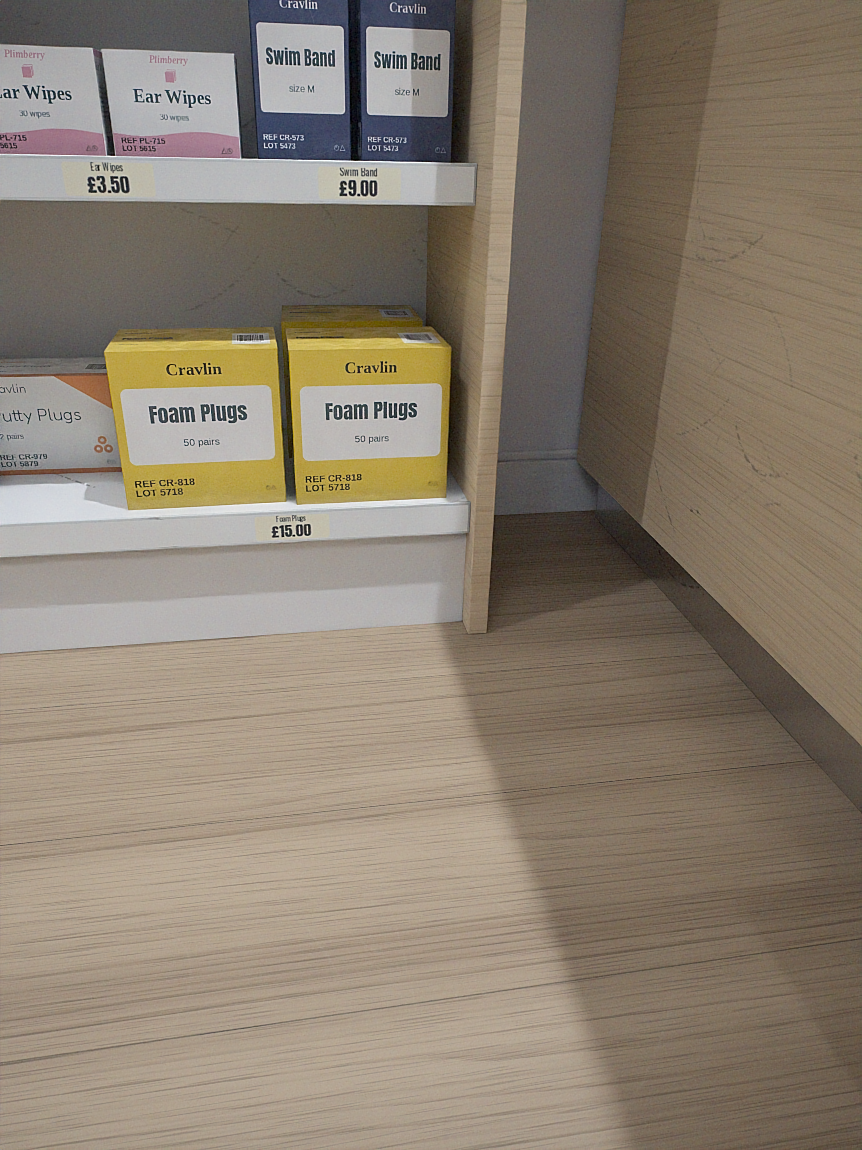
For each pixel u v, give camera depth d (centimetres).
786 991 53.9
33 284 97.6
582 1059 49.5
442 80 75.3
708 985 54.1
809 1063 49.6
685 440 88.4
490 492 85.4
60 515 83.0
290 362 80.0
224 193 73.9
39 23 86.7
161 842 64.3
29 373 89.6
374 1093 47.5
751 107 73.0
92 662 86.5
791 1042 50.8
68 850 63.4
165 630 89.6
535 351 115.0
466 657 88.7
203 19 88.9
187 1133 45.4
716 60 78.1
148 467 82.9
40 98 70.7
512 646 90.9
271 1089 47.6
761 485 74.9
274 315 103.8
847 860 64.1
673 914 59.2
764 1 70.2
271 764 72.7
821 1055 50.1
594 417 113.5
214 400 81.2
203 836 65.0
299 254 101.1
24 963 54.6
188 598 88.3
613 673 86.5
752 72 72.5
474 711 80.2
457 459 92.9
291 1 71.0
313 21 71.9
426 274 104.7
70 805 67.7
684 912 59.3
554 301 112.3
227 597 89.0
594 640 92.4
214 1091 47.4
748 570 77.8
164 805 67.9
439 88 75.6
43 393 89.4
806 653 69.8
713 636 91.0
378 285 104.3
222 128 74.0
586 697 82.6
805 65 65.4
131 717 78.3
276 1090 47.6
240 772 71.7
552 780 71.6
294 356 79.8
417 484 88.0
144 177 72.3
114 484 90.9
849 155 61.1
